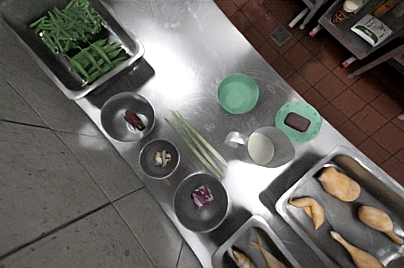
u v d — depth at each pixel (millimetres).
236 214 480
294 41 1487
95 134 480
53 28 520
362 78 1438
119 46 535
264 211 482
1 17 487
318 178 479
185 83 536
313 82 1436
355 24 1300
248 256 465
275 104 526
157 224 413
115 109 486
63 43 521
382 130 1380
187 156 503
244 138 358
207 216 456
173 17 566
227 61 546
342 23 1322
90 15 518
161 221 440
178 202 442
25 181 233
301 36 1493
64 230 226
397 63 1227
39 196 232
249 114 522
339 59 1461
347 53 1470
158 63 544
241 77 486
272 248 465
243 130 514
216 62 546
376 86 1428
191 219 446
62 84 464
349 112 1401
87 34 527
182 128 515
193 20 565
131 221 339
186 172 496
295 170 498
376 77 1440
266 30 1502
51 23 523
